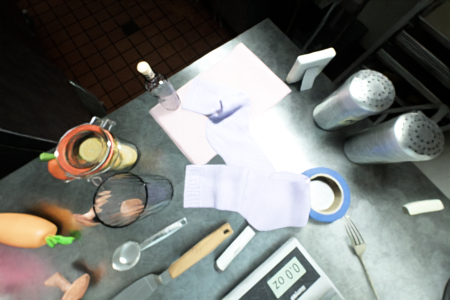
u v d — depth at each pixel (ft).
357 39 3.722
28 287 0.772
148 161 0.918
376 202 0.890
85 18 4.781
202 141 0.940
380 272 0.813
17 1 4.882
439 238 0.854
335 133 0.976
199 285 0.787
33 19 4.737
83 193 0.873
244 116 0.970
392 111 2.188
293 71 0.929
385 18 3.481
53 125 1.844
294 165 0.928
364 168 0.931
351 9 2.410
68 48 4.534
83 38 4.620
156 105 0.997
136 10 4.881
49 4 4.873
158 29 4.743
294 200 0.820
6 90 1.591
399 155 0.673
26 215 0.781
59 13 4.803
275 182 0.870
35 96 1.891
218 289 0.784
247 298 0.715
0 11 3.288
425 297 0.792
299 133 0.972
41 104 1.893
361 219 0.868
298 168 0.924
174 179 0.898
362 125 0.991
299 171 0.921
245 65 1.055
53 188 0.876
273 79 1.021
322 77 1.063
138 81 4.340
